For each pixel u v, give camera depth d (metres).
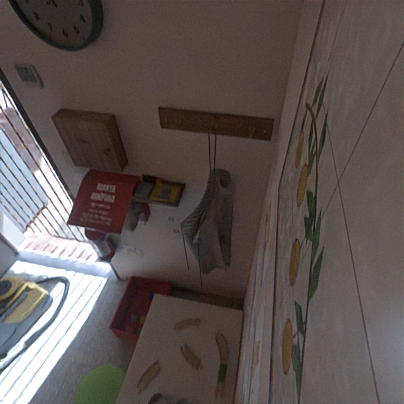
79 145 1.026
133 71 0.840
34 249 2.291
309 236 0.244
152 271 1.897
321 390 0.158
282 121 0.775
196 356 1.339
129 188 1.139
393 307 0.099
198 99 0.871
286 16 0.661
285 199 0.448
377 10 0.155
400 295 0.095
